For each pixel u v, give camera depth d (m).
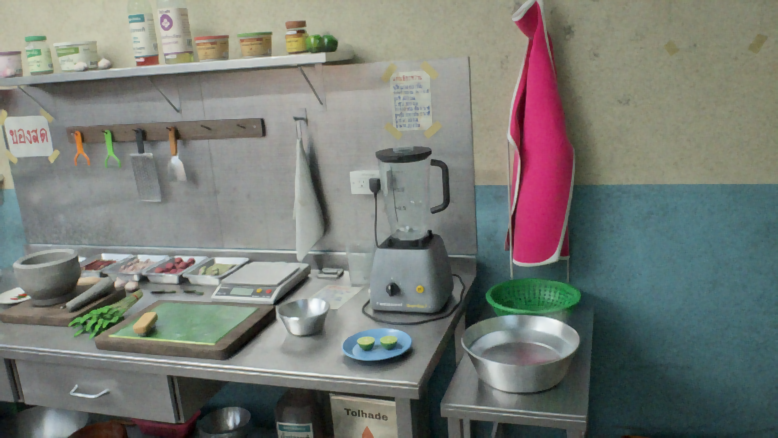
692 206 1.849
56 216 2.539
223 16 2.115
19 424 2.410
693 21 1.725
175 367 1.633
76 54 2.129
